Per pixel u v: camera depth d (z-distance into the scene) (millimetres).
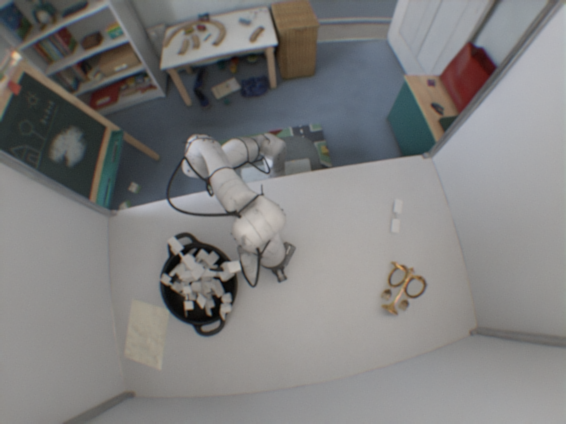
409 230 846
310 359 739
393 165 913
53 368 450
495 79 495
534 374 348
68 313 566
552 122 385
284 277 694
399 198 878
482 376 440
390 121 1751
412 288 792
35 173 512
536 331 481
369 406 488
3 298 371
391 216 861
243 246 491
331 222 858
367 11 2208
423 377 555
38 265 498
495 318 652
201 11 1518
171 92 1925
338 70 1950
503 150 554
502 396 334
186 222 865
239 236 479
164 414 560
